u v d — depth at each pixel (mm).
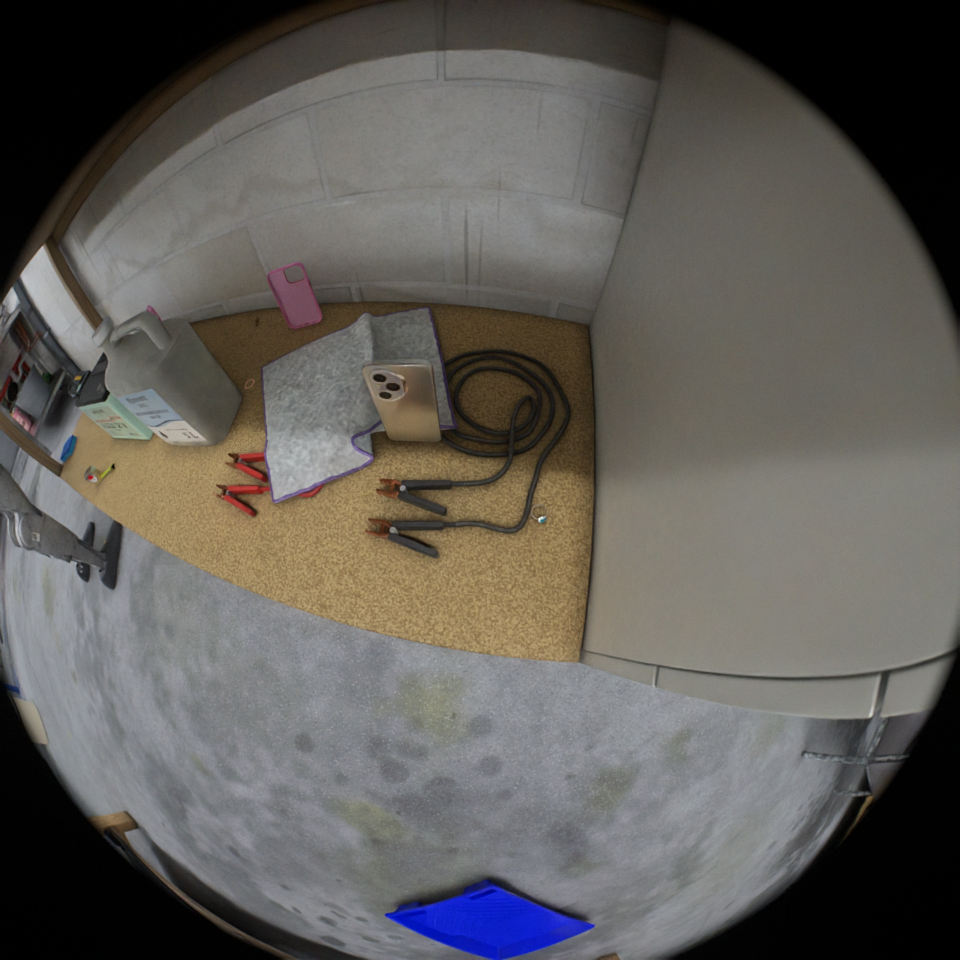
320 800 368
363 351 519
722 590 150
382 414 403
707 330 187
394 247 475
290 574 391
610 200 331
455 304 591
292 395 488
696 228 174
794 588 93
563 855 323
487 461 457
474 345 540
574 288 508
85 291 345
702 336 195
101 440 478
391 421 418
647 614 235
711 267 167
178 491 430
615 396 403
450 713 463
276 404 481
